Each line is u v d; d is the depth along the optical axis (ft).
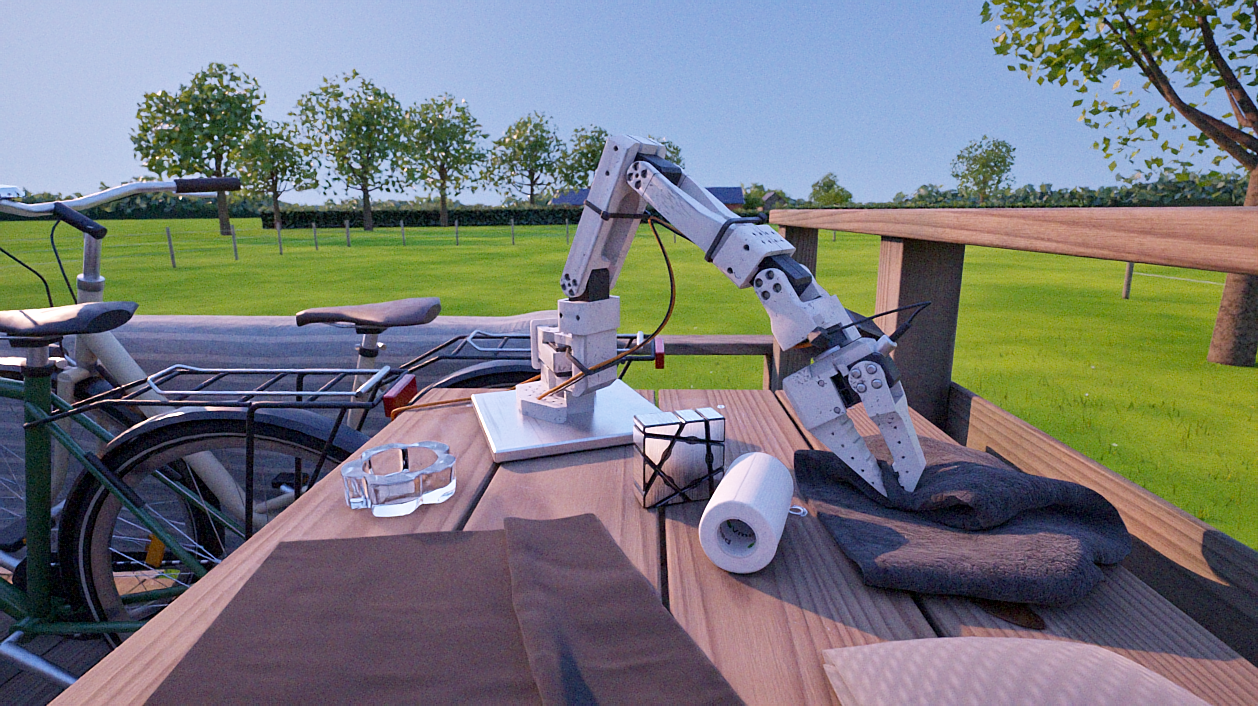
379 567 1.141
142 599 3.659
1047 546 1.055
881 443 1.573
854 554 1.102
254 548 1.223
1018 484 1.189
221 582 1.111
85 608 3.535
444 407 2.097
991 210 1.544
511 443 1.660
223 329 4.723
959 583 1.021
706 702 0.823
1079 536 1.092
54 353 4.052
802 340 1.325
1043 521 1.184
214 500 4.440
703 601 1.045
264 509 4.372
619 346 4.642
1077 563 1.009
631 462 1.628
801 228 4.143
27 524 3.349
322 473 4.822
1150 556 1.400
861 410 2.030
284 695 0.842
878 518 1.278
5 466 4.989
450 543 1.226
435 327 4.652
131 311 3.125
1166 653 0.915
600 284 1.782
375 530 1.288
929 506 1.233
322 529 1.294
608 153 1.570
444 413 2.034
